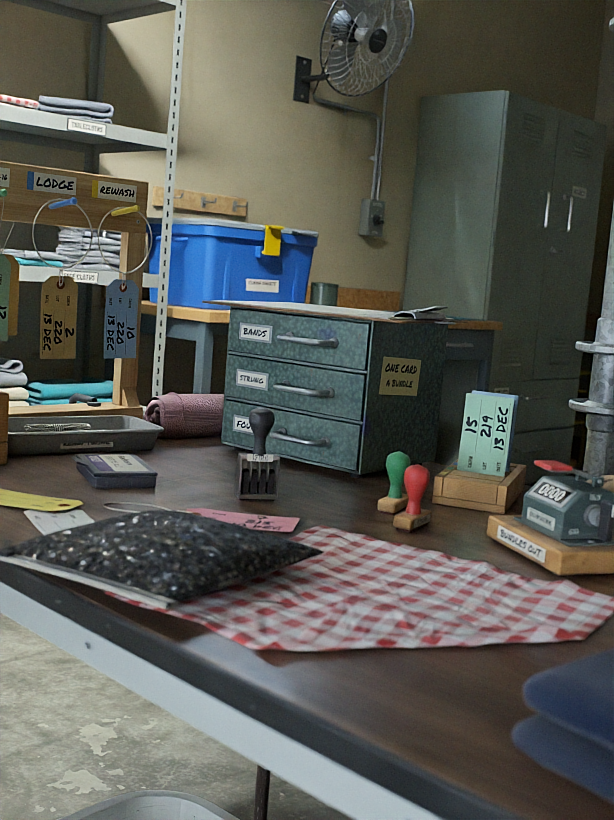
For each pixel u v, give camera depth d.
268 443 1.385
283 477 1.281
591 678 0.548
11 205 1.399
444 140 4.500
